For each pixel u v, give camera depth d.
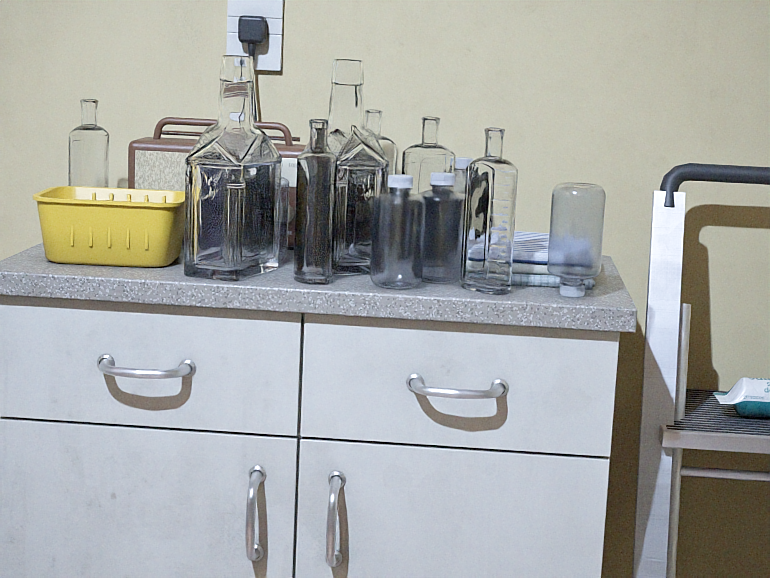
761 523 2.006
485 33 1.919
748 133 1.913
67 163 1.997
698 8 1.890
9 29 1.971
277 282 1.628
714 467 1.997
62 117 1.987
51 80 1.979
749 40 1.892
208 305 1.606
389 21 1.926
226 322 1.623
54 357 1.648
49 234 1.674
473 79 1.931
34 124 1.992
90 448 1.663
